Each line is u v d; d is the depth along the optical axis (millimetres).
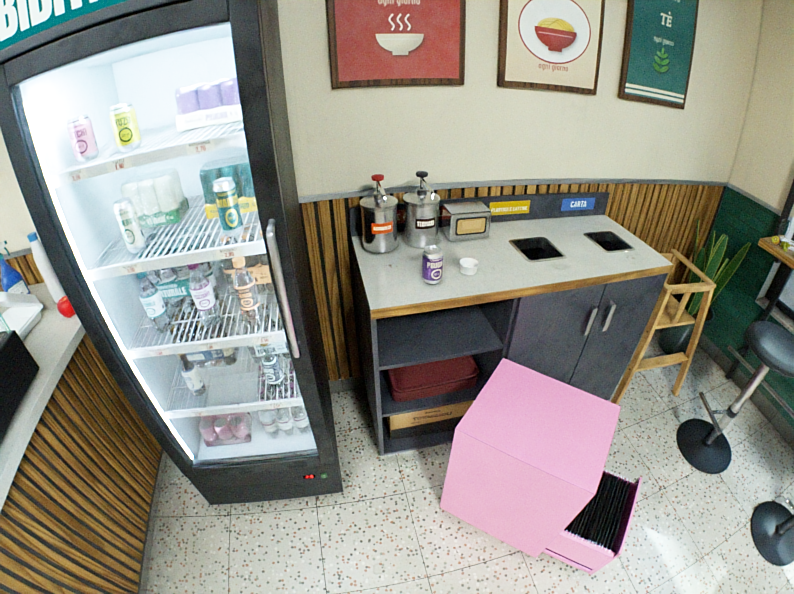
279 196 766
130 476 1238
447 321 1506
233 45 577
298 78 1160
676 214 1817
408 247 1431
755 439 1489
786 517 1054
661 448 1586
